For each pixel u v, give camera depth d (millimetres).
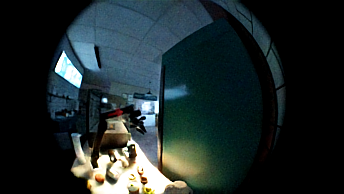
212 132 249
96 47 1118
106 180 161
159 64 2339
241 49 168
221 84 249
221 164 171
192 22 854
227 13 147
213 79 279
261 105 113
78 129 1321
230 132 192
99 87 5000
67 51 556
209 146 241
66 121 642
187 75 396
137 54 1808
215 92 268
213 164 197
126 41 1284
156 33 1169
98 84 4194
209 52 295
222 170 154
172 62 516
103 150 463
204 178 193
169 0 485
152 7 603
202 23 823
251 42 117
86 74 2429
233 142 170
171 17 805
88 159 242
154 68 2628
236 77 199
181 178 285
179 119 399
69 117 831
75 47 758
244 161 103
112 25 768
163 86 573
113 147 553
